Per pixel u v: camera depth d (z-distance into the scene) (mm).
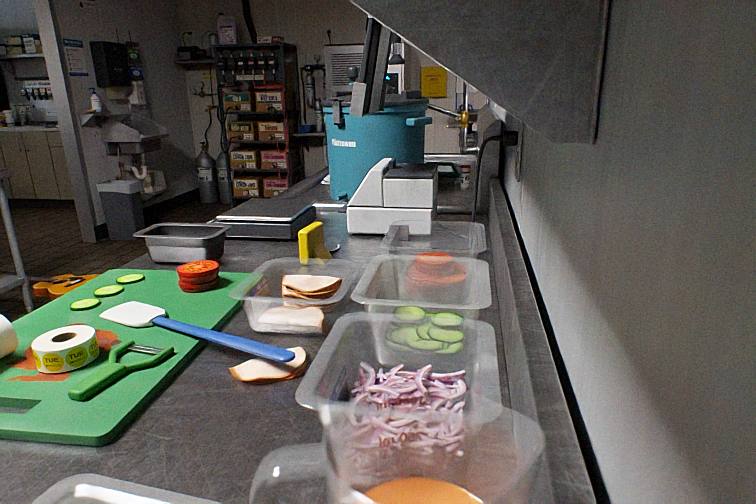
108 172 4561
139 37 4919
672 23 247
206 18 5500
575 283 442
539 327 504
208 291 844
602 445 341
